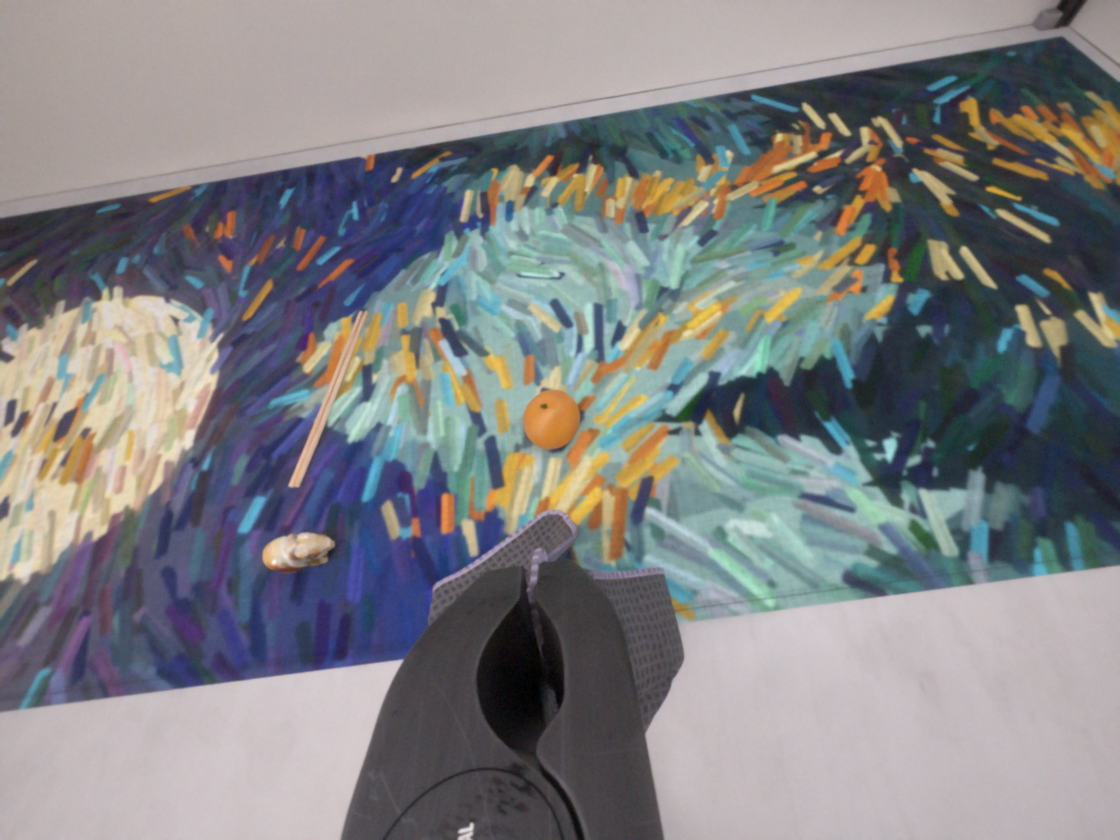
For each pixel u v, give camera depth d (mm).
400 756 106
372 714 343
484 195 600
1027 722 303
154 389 506
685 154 598
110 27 546
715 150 596
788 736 312
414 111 662
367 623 372
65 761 349
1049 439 385
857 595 346
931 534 360
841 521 371
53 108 610
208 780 334
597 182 590
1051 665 316
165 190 678
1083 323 430
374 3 554
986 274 466
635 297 498
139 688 366
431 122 678
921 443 394
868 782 297
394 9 561
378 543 401
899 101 604
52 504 452
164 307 564
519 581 167
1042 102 575
